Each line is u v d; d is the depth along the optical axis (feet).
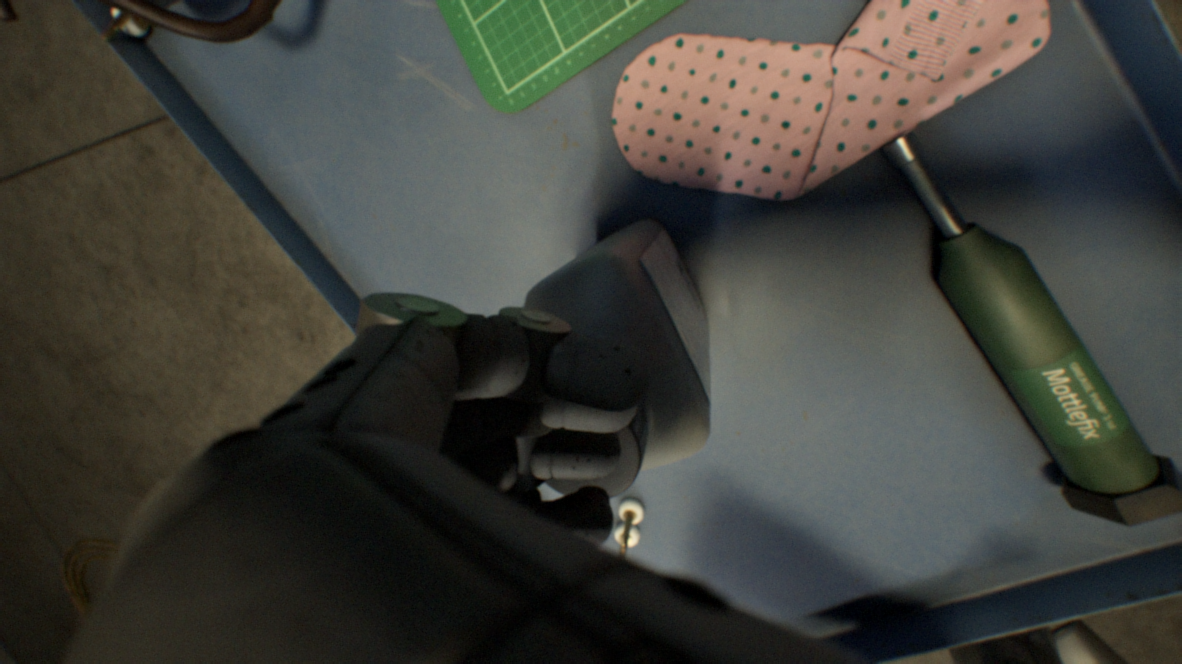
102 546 8.115
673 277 0.856
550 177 1.128
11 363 6.946
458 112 1.133
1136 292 0.907
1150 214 0.862
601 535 0.398
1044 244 0.919
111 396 6.576
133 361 6.187
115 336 6.110
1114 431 0.870
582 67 1.020
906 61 0.862
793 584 1.340
